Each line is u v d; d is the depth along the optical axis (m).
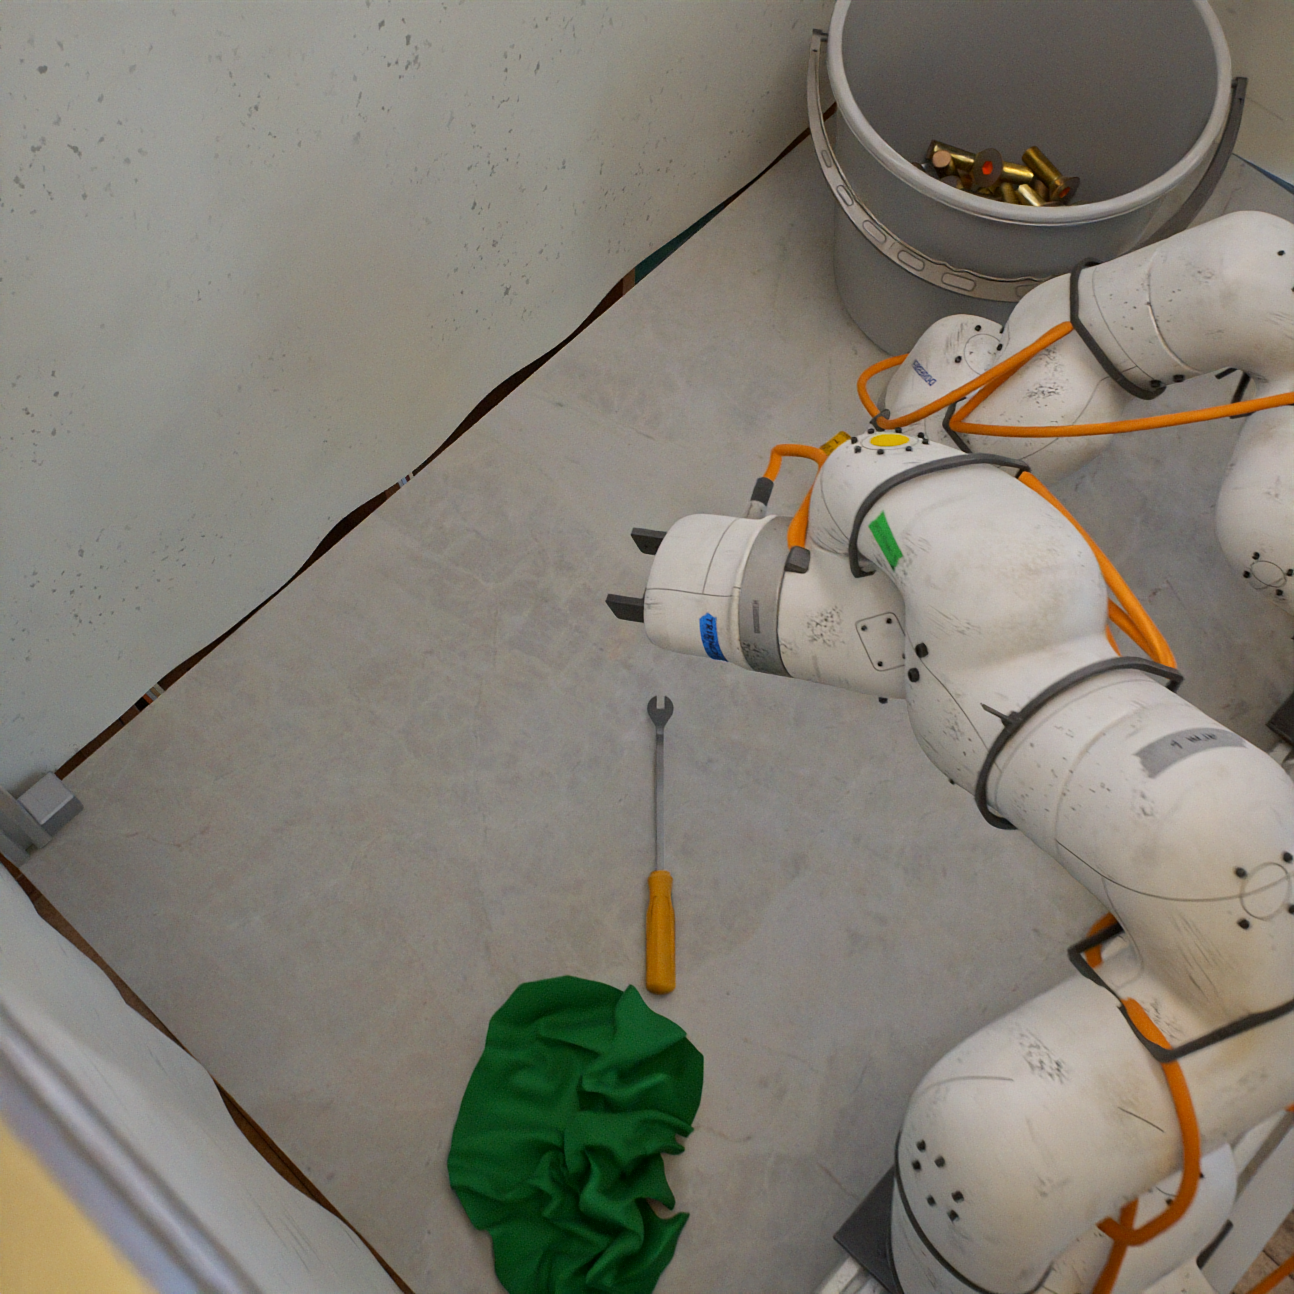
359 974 1.129
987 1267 0.631
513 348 1.297
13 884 1.118
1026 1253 0.612
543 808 1.179
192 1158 0.597
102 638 1.118
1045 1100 0.597
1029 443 0.982
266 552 1.196
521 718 1.207
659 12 1.143
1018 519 0.671
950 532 0.676
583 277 1.299
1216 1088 0.605
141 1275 0.092
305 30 0.872
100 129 0.808
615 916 1.148
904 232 1.179
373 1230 1.062
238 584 1.197
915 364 1.078
